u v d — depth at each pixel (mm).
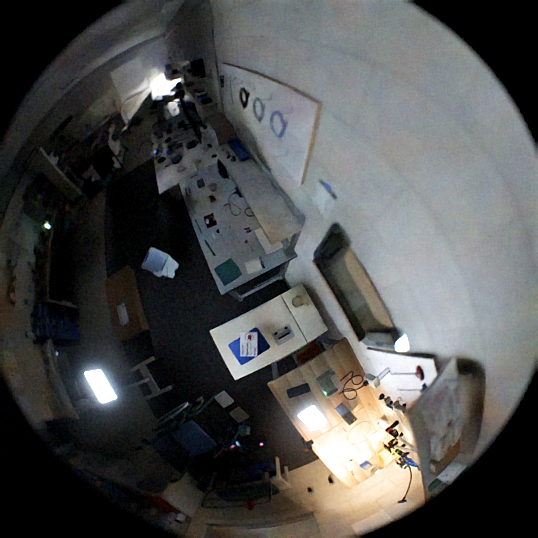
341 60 230
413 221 338
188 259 2161
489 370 123
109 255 2164
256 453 1320
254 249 1288
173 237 2264
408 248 387
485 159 101
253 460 1269
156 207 2442
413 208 323
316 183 661
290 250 1222
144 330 1782
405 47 85
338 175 524
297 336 1182
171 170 1739
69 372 1246
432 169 228
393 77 169
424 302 380
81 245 2223
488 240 153
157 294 1999
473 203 166
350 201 534
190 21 479
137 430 1265
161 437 905
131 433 1215
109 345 1705
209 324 1904
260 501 621
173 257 2168
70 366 1348
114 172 2264
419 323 416
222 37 469
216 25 396
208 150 1838
